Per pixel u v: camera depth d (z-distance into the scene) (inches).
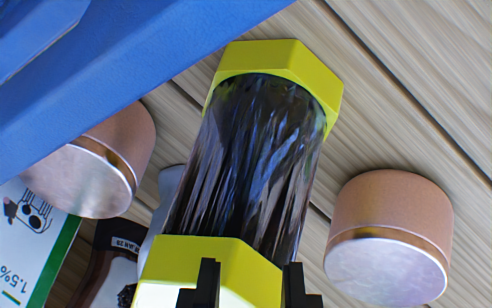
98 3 6.80
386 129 18.88
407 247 18.21
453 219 19.97
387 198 18.95
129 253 23.96
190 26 4.90
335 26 16.89
